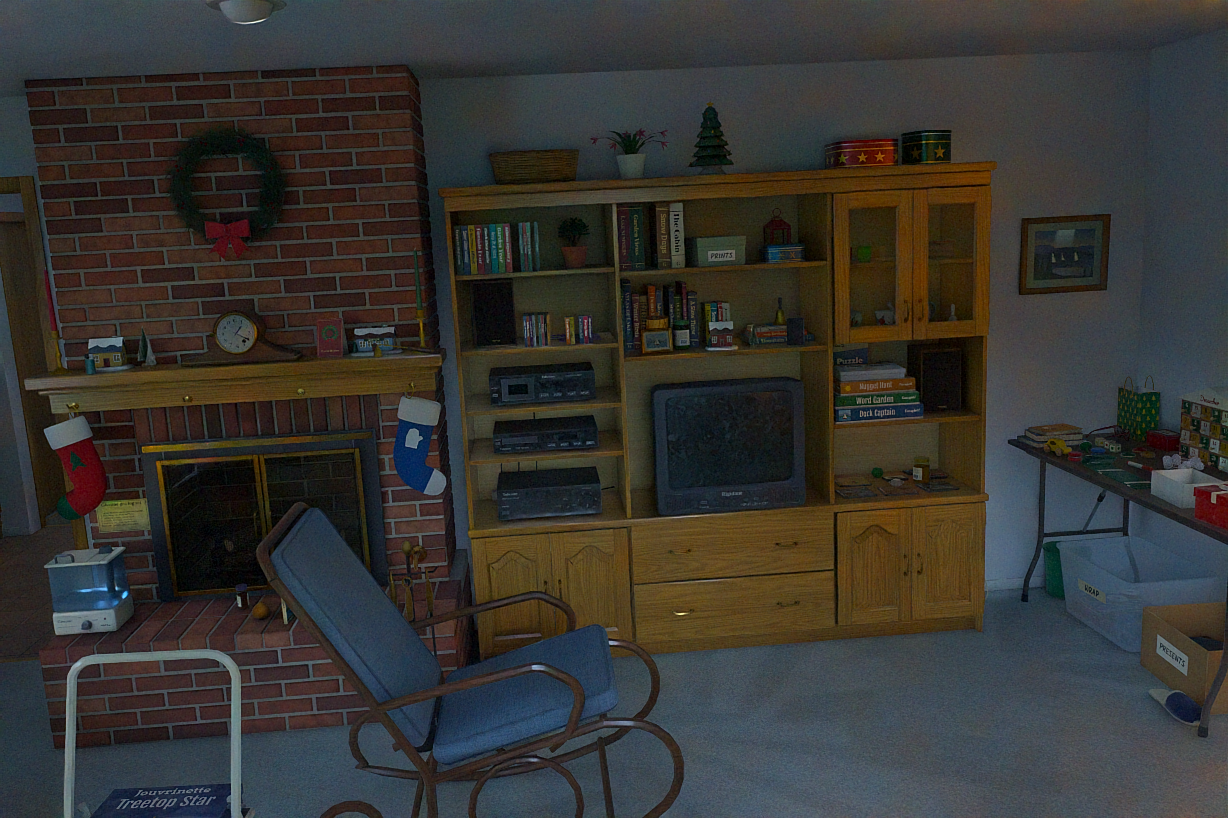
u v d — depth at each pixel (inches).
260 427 157.33
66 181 149.17
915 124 173.21
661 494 161.71
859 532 165.29
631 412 177.97
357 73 149.33
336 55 140.14
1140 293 181.49
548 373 161.26
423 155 167.15
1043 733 137.44
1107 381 183.95
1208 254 162.70
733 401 160.11
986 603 183.27
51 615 201.57
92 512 157.75
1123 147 176.61
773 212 173.68
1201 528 130.13
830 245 157.55
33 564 235.28
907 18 134.57
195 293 153.16
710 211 172.85
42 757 144.96
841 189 155.76
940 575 167.76
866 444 182.24
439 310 172.70
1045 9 133.25
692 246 162.40
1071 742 134.79
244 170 150.63
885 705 147.46
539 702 112.65
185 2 105.17
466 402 161.73
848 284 157.94
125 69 142.57
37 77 145.37
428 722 113.91
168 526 156.95
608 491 179.60
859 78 171.15
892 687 152.91
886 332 159.74
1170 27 152.65
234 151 148.18
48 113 147.11
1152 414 175.30
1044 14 136.77
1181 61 166.34
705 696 153.11
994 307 179.93
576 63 157.71
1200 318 165.66
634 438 178.84
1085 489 187.32
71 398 149.63
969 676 155.19
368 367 148.58
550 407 159.13
